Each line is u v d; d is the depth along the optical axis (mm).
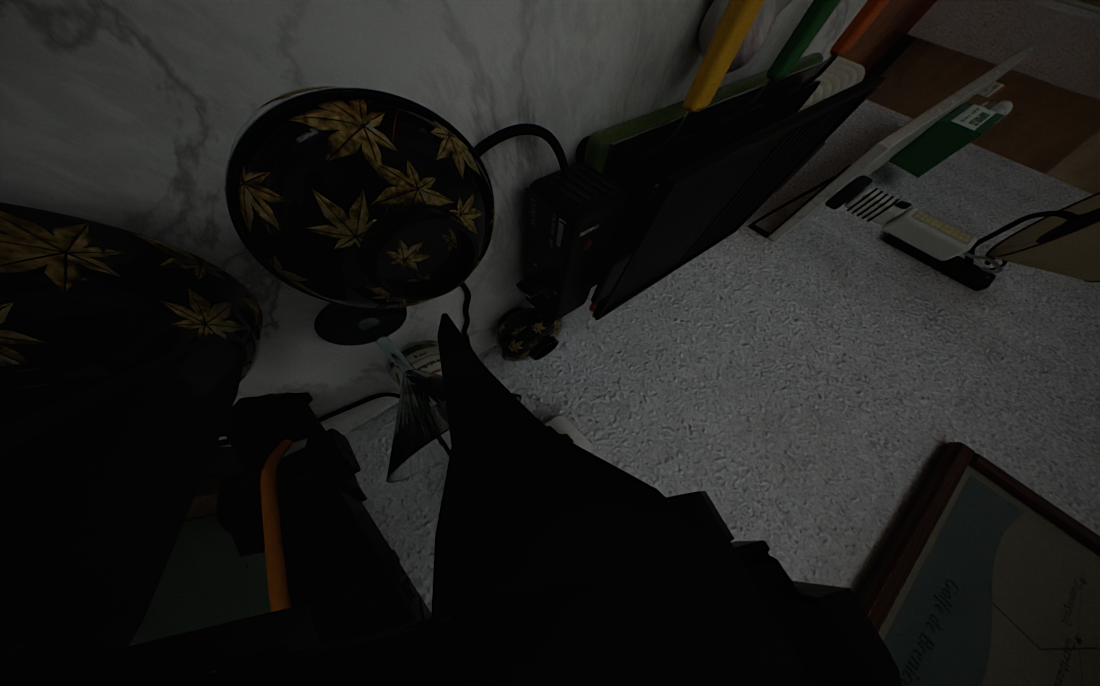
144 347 98
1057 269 556
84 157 100
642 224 236
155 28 89
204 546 272
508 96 171
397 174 104
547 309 353
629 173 238
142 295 96
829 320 601
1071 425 531
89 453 53
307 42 109
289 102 84
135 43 89
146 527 60
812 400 517
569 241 228
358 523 204
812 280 649
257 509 192
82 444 52
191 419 68
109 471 55
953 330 613
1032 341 615
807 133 300
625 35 184
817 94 824
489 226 158
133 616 58
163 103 101
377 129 95
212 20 94
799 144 314
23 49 80
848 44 263
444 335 74
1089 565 420
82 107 92
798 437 485
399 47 126
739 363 540
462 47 139
